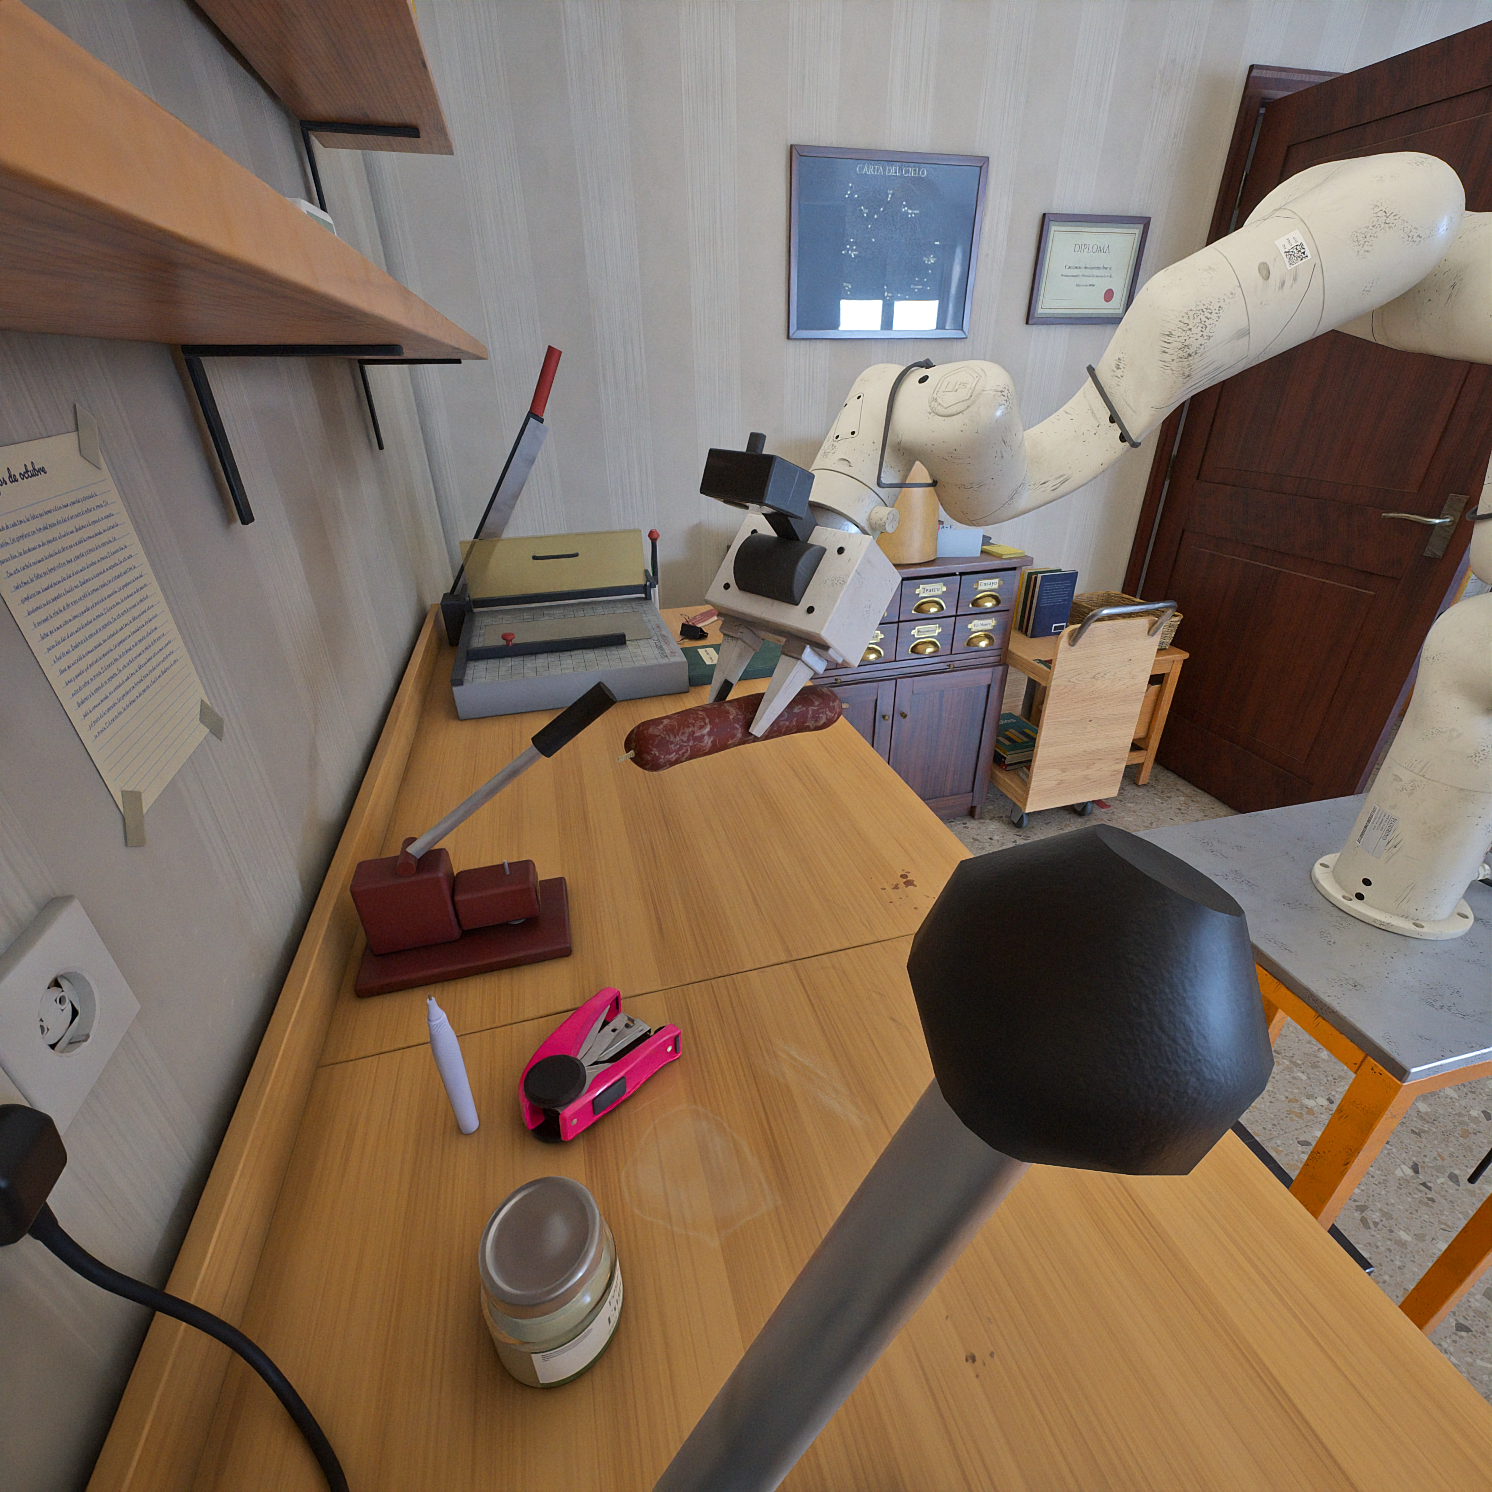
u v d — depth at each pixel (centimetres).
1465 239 47.6
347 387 112.6
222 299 22.7
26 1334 31.4
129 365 50.8
